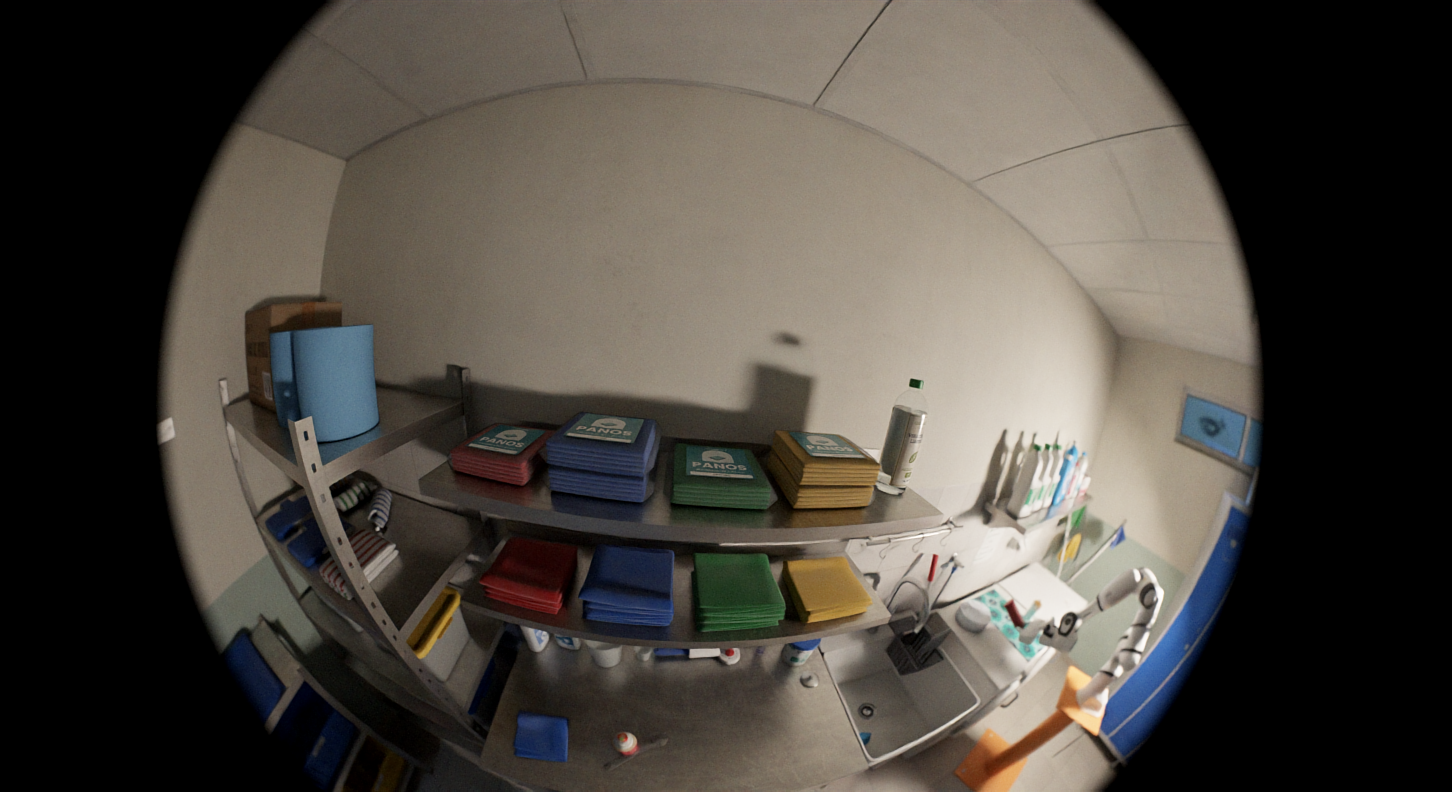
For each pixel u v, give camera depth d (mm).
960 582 1061
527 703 504
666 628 550
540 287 621
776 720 581
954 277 706
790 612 621
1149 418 619
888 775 599
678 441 729
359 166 395
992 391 812
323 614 296
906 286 701
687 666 776
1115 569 652
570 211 587
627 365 684
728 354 700
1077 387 905
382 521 513
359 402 323
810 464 507
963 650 757
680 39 360
